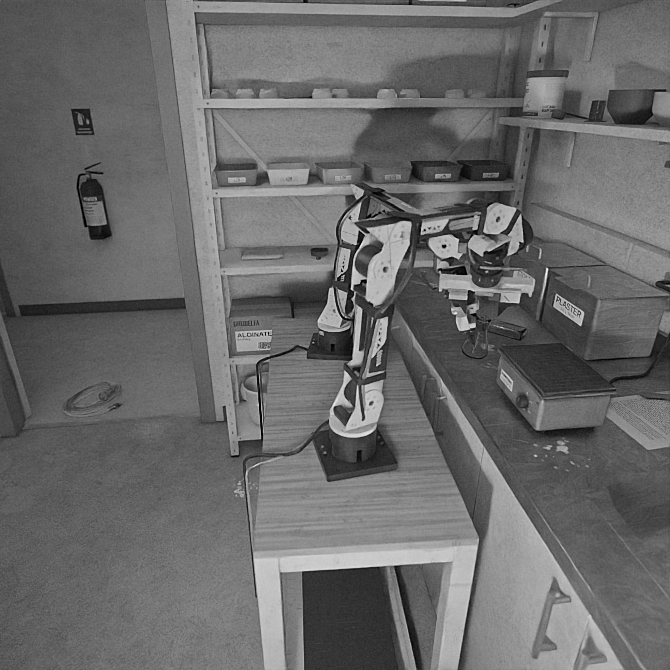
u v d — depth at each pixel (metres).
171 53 1.899
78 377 3.036
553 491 0.877
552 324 1.451
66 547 1.885
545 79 1.596
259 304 2.216
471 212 0.890
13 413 2.484
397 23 1.856
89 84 3.304
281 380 1.296
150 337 3.543
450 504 0.899
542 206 1.873
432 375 1.439
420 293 1.767
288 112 2.042
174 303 4.000
